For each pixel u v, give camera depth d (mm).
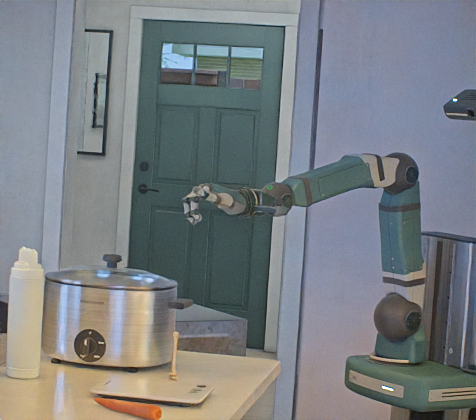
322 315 4242
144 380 2824
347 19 4179
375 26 4166
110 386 2739
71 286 2998
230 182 8918
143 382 2803
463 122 4139
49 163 6074
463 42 4126
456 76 4135
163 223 9005
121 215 9024
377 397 3253
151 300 2996
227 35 8865
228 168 8915
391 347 3355
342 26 4183
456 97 3266
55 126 6060
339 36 4186
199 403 2724
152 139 8983
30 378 2846
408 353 3307
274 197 3063
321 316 4243
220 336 4156
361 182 3197
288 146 8821
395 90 4168
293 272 5924
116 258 3074
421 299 3331
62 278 3018
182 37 8914
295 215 5909
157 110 8977
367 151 4192
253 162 8894
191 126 8939
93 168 9054
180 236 8991
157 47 8944
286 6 8788
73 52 6047
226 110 8903
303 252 5924
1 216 6141
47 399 2662
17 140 6109
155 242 9021
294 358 5944
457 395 3203
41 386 2780
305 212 5901
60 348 3016
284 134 8821
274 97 8838
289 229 5917
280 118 8819
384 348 3374
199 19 8868
